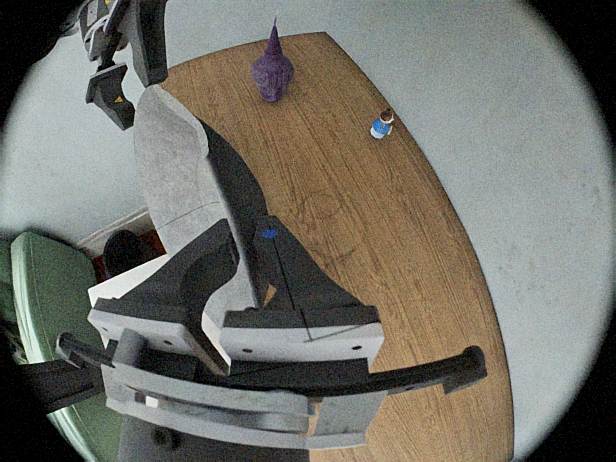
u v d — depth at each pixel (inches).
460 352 12.61
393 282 13.39
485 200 12.54
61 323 19.19
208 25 14.22
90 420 14.44
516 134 8.70
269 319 2.49
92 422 14.53
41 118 10.68
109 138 19.16
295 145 14.99
